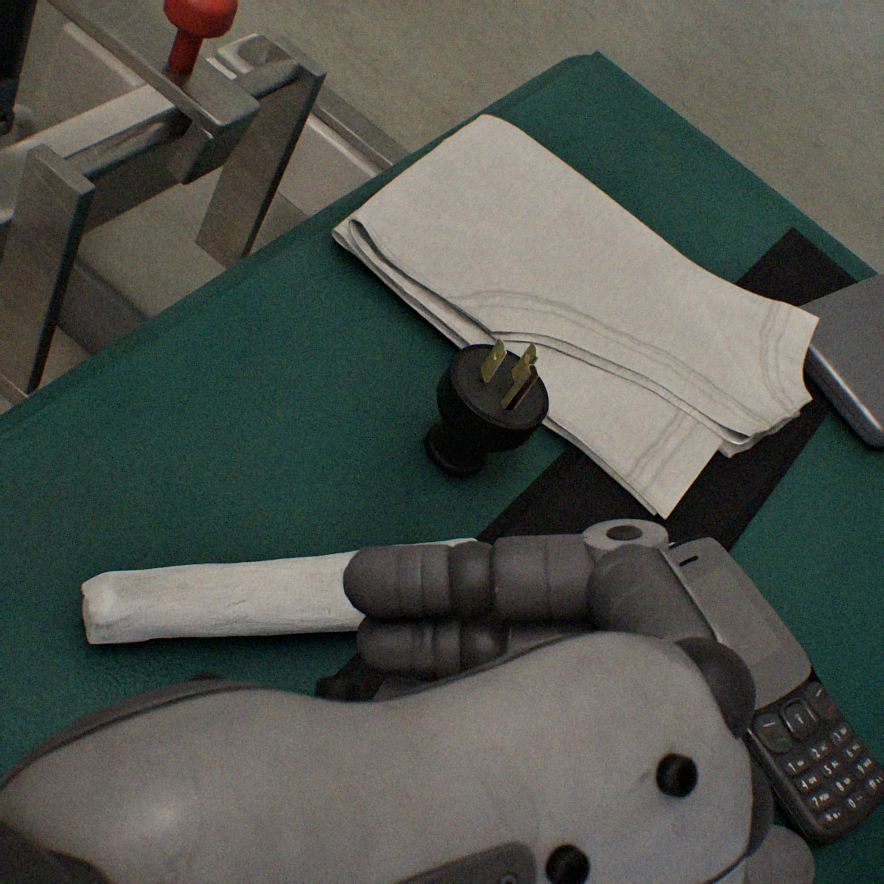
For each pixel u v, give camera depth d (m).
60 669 0.352
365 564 0.246
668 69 0.803
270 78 0.508
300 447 0.440
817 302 0.609
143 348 0.440
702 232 0.640
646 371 0.529
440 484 0.458
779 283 0.635
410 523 0.440
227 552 0.401
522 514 0.460
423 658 0.254
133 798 0.146
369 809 0.156
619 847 0.174
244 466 0.425
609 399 0.514
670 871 0.181
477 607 0.244
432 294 0.506
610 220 0.592
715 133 0.809
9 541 0.370
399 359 0.488
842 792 0.428
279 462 0.432
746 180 0.694
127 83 0.989
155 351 0.440
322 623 0.379
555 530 0.462
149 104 0.701
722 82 0.789
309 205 0.777
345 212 0.533
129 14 0.472
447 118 0.908
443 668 0.254
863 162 0.768
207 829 0.146
